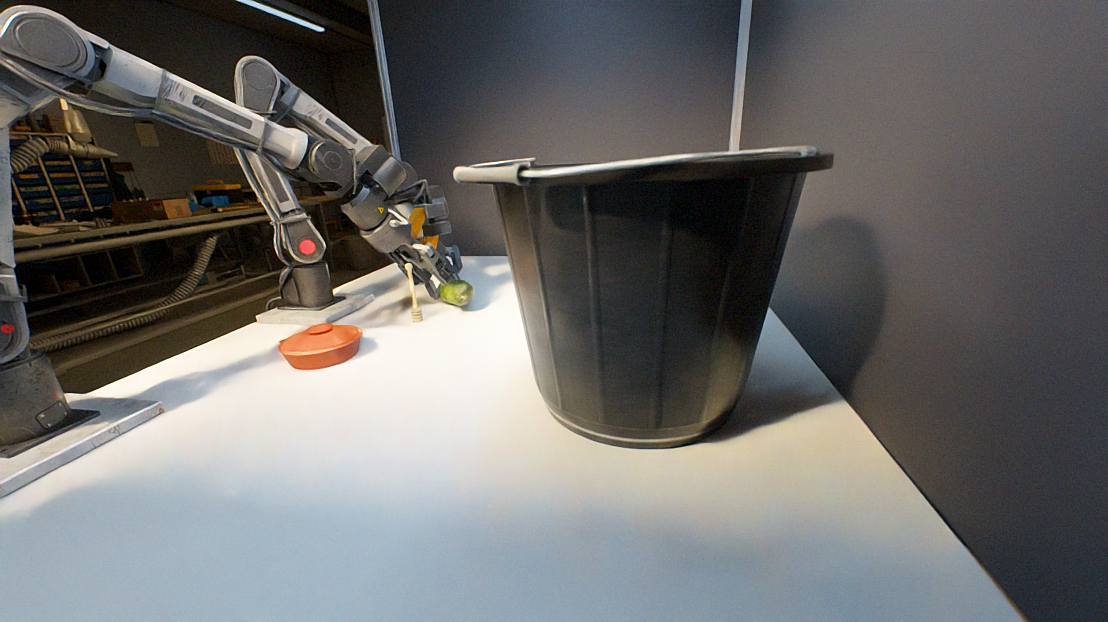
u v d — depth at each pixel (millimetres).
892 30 414
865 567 294
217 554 328
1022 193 267
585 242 336
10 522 369
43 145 2842
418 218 782
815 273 584
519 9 1103
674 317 349
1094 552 220
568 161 1200
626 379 380
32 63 404
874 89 444
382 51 1193
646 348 363
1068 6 241
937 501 336
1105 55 221
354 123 8535
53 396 467
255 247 4670
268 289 4283
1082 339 228
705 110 1091
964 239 314
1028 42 265
